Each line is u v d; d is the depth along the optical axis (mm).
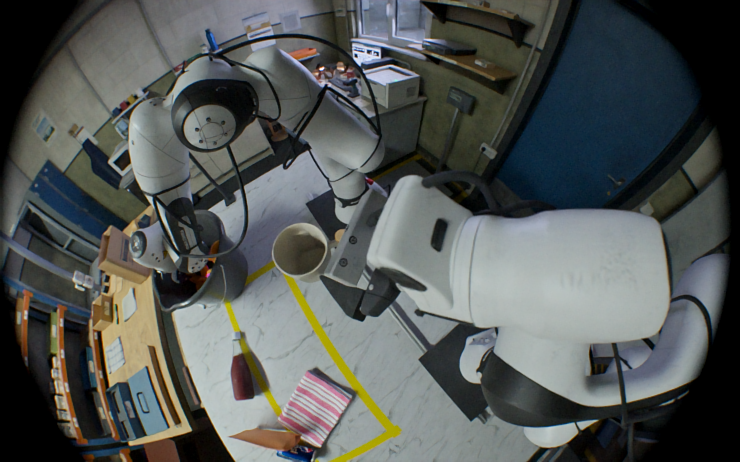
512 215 1761
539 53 646
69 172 770
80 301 813
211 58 179
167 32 847
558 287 68
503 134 1227
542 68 692
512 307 90
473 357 446
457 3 599
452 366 487
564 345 92
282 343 568
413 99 1557
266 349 556
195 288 600
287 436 352
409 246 106
